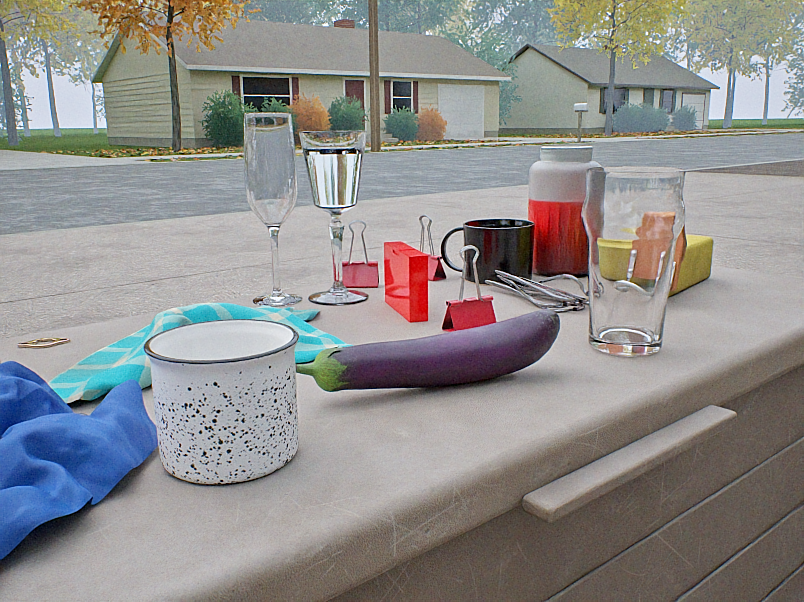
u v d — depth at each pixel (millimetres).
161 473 447
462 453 469
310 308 841
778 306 822
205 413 416
